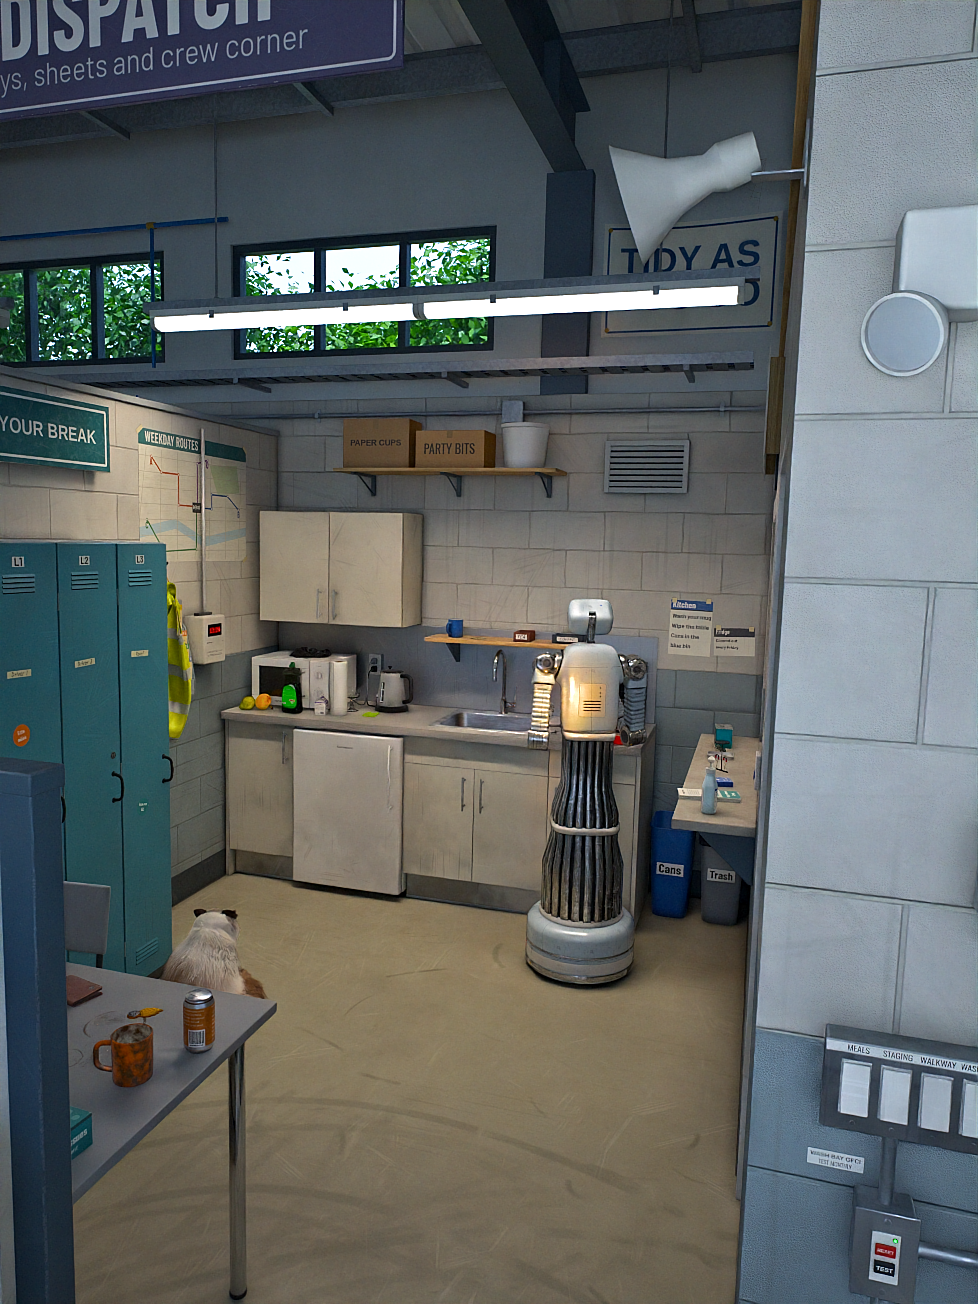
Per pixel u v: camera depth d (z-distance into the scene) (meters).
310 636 5.375
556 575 4.919
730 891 4.499
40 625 3.037
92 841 3.339
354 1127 2.913
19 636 2.954
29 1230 1.375
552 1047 3.402
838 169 1.105
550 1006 3.702
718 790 3.332
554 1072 3.242
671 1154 2.822
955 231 1.011
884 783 1.162
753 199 4.519
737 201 4.541
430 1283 2.310
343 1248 2.417
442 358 5.060
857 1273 1.183
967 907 1.148
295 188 5.207
